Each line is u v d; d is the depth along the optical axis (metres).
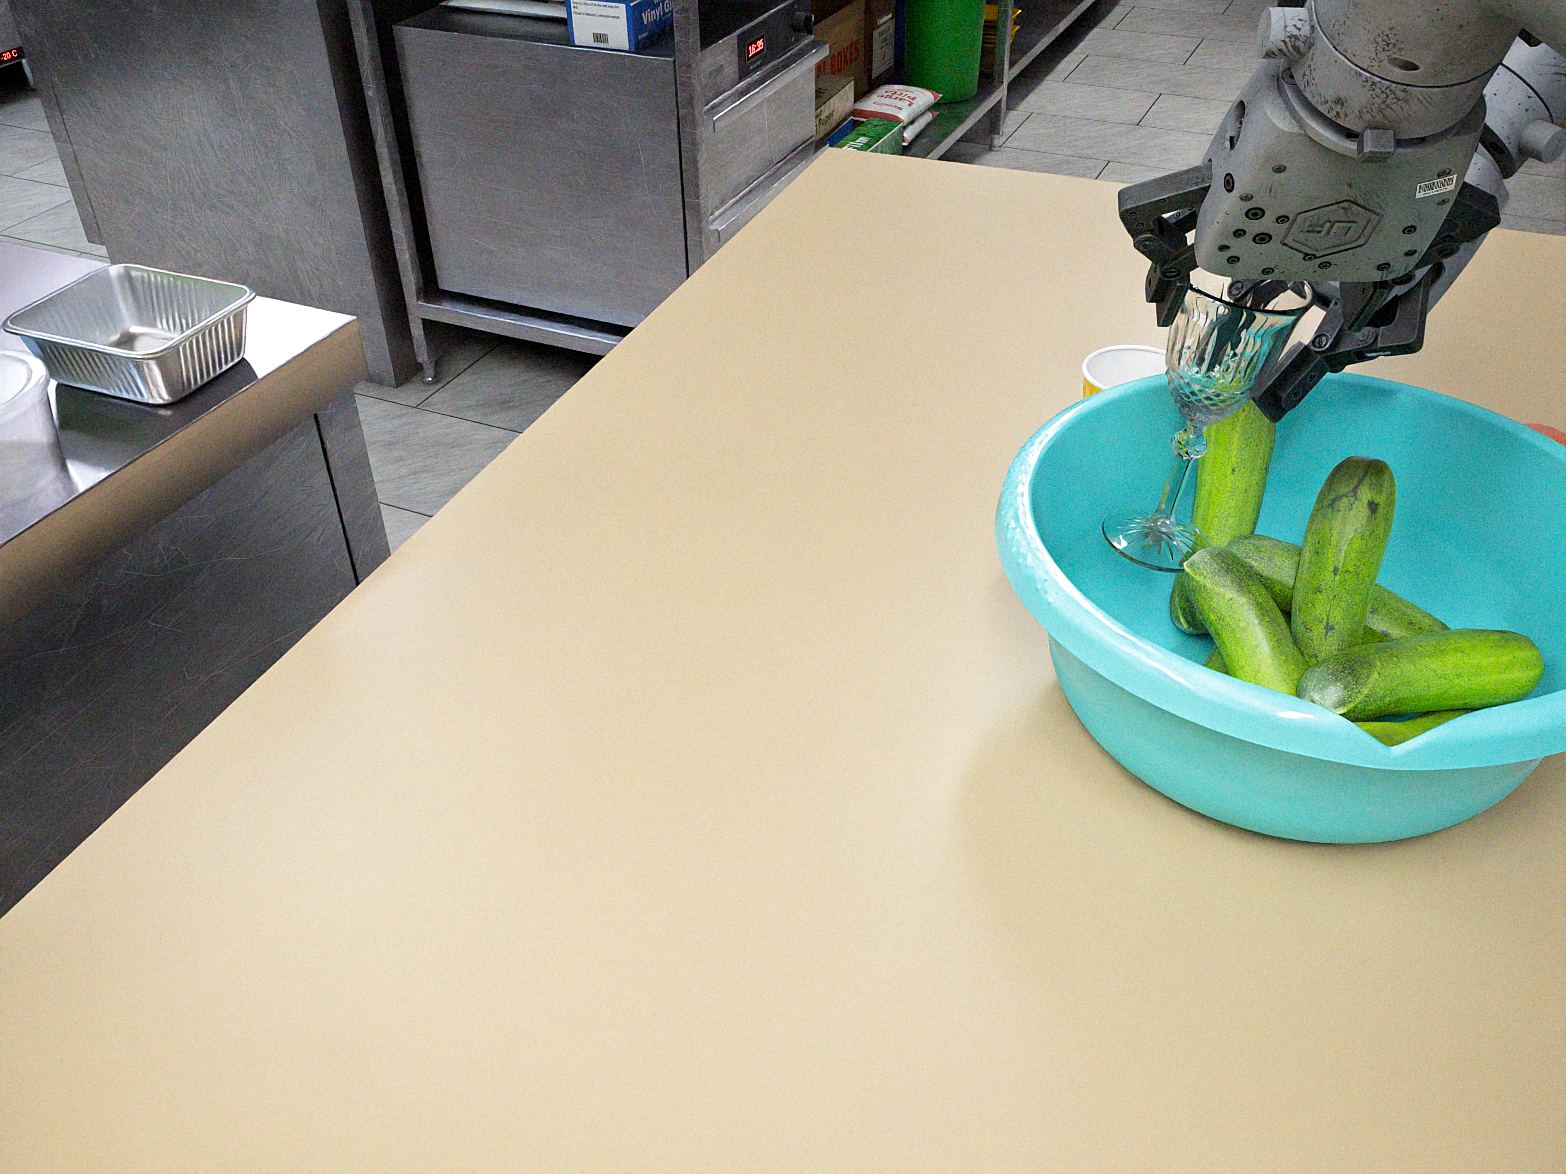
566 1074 0.663
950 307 1.309
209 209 2.770
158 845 0.786
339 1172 0.625
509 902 0.748
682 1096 0.652
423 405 2.726
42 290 1.139
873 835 0.780
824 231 1.458
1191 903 0.737
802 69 2.517
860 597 0.955
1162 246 0.658
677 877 0.759
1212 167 0.617
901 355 1.235
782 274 1.375
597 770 0.826
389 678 0.898
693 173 2.260
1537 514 0.826
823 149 2.690
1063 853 0.767
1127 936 0.720
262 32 2.466
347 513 1.148
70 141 2.842
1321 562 0.797
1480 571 0.866
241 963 0.719
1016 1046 0.670
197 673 1.032
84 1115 0.651
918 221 1.474
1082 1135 0.632
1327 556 0.795
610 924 0.734
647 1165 0.625
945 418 1.145
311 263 2.732
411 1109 0.650
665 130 2.290
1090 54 4.447
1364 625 0.827
